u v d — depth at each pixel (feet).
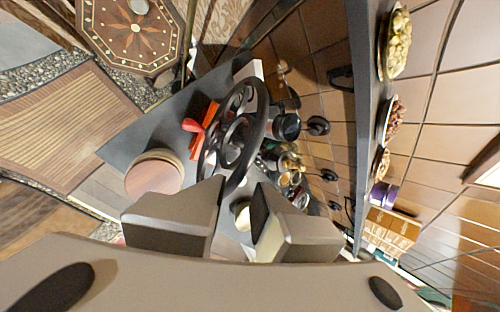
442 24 0.407
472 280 1.089
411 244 1.006
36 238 2.188
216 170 0.374
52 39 1.586
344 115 1.027
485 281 0.995
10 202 1.925
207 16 1.385
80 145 2.400
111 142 0.836
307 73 1.005
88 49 1.976
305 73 1.018
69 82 2.085
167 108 0.995
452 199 0.779
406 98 0.653
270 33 0.978
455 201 0.764
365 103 0.486
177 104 1.029
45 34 1.496
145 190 0.709
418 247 1.360
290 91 1.269
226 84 1.221
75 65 2.082
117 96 2.609
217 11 1.237
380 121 0.539
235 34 1.273
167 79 2.700
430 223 1.032
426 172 0.807
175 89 3.190
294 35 0.866
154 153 0.780
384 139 0.580
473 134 0.523
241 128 0.725
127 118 2.812
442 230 0.978
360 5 0.308
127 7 1.301
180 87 3.179
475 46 0.389
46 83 1.902
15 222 1.999
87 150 2.490
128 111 2.793
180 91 1.019
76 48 2.040
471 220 0.758
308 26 0.763
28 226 2.097
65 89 2.073
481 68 0.408
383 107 0.534
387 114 0.501
